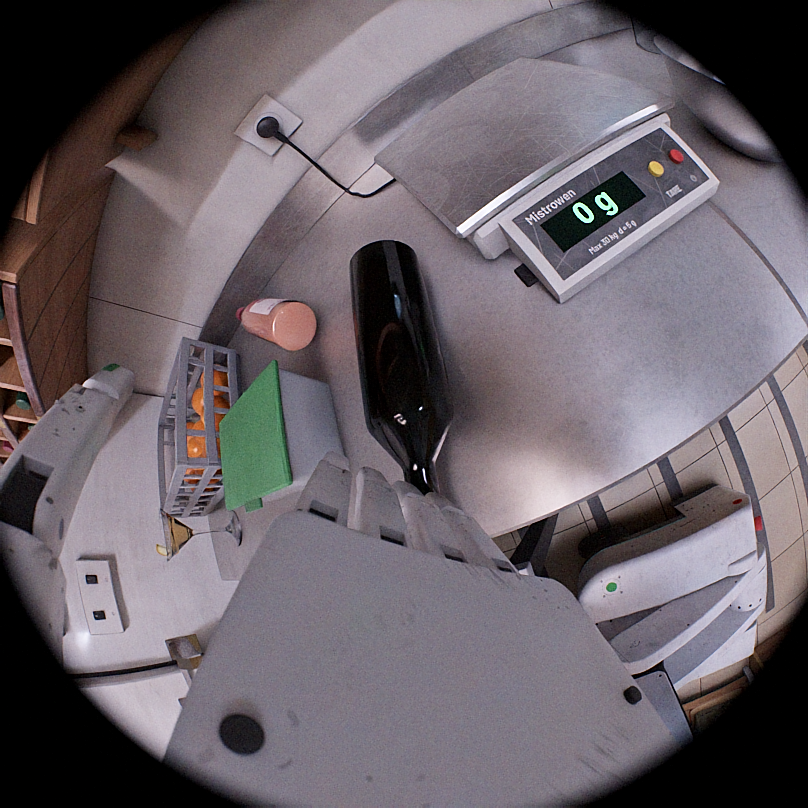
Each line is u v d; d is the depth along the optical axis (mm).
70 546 259
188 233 360
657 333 153
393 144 267
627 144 124
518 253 208
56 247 114
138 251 321
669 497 664
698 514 444
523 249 186
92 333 373
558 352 199
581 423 182
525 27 157
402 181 242
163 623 362
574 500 176
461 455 235
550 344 203
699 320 132
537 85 156
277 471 240
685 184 111
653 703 158
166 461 615
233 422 324
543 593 52
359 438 306
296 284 457
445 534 84
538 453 198
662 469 698
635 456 155
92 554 304
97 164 113
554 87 144
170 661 306
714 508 409
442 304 268
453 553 76
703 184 102
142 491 510
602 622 550
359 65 220
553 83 145
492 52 214
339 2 104
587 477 174
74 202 113
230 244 430
